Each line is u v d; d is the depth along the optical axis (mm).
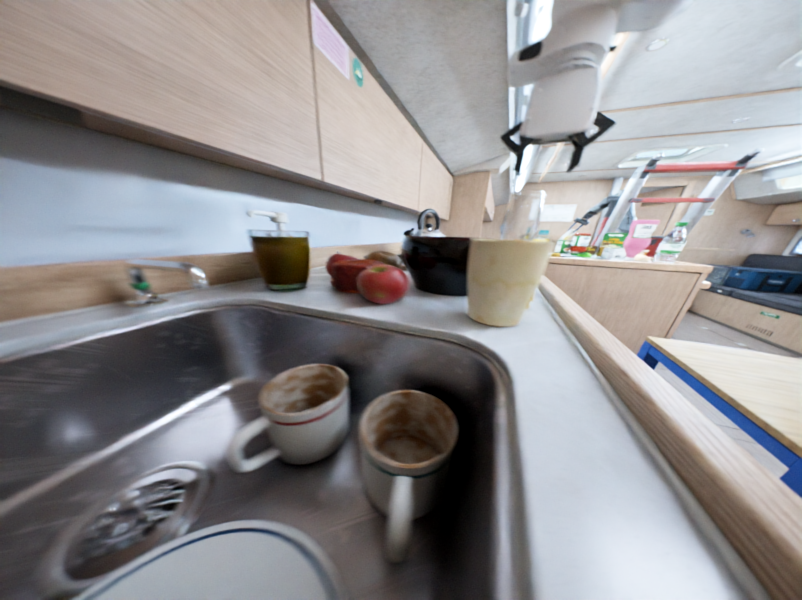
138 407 252
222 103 280
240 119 301
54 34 175
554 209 3181
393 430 248
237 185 472
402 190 809
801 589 58
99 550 168
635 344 956
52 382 199
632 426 119
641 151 1920
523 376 160
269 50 319
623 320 942
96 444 225
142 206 353
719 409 374
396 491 151
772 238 2570
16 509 183
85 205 305
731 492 76
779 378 412
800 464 271
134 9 207
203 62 257
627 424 121
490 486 104
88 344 215
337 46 426
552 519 79
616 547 72
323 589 141
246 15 287
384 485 171
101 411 227
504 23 479
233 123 295
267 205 540
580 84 330
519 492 92
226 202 459
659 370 1430
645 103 1258
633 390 129
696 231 2764
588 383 154
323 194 698
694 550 72
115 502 189
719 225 2680
